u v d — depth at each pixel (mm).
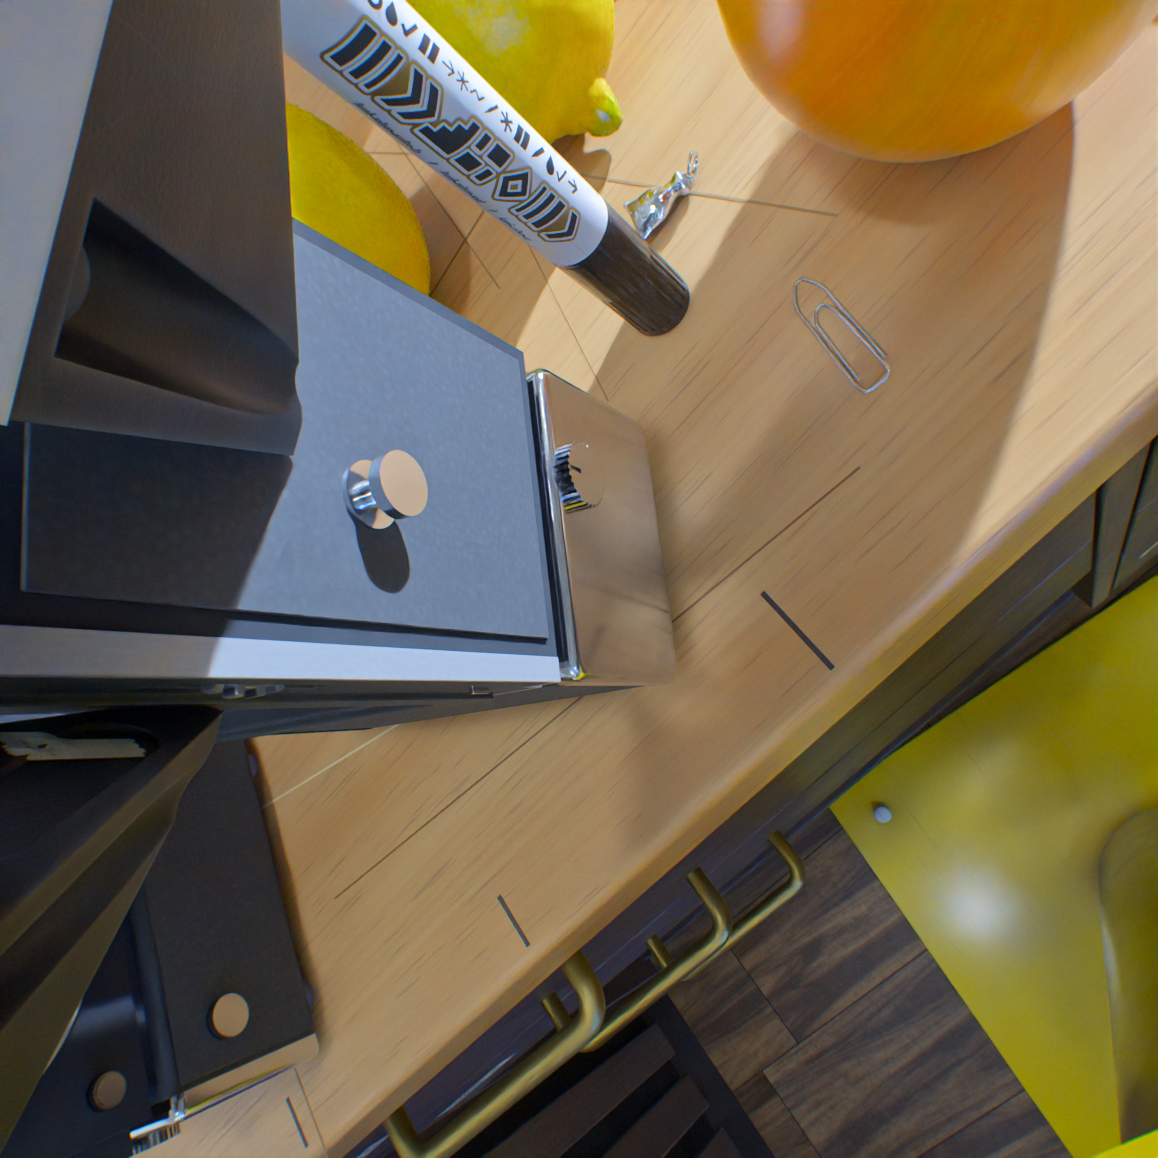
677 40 205
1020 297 156
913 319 167
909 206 170
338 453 102
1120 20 120
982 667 831
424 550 112
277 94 56
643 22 212
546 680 131
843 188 178
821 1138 943
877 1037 924
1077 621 868
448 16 171
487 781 210
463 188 139
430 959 213
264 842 242
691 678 184
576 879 193
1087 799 834
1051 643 879
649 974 982
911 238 169
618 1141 805
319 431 100
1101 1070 803
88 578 72
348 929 229
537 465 154
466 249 236
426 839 218
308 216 191
